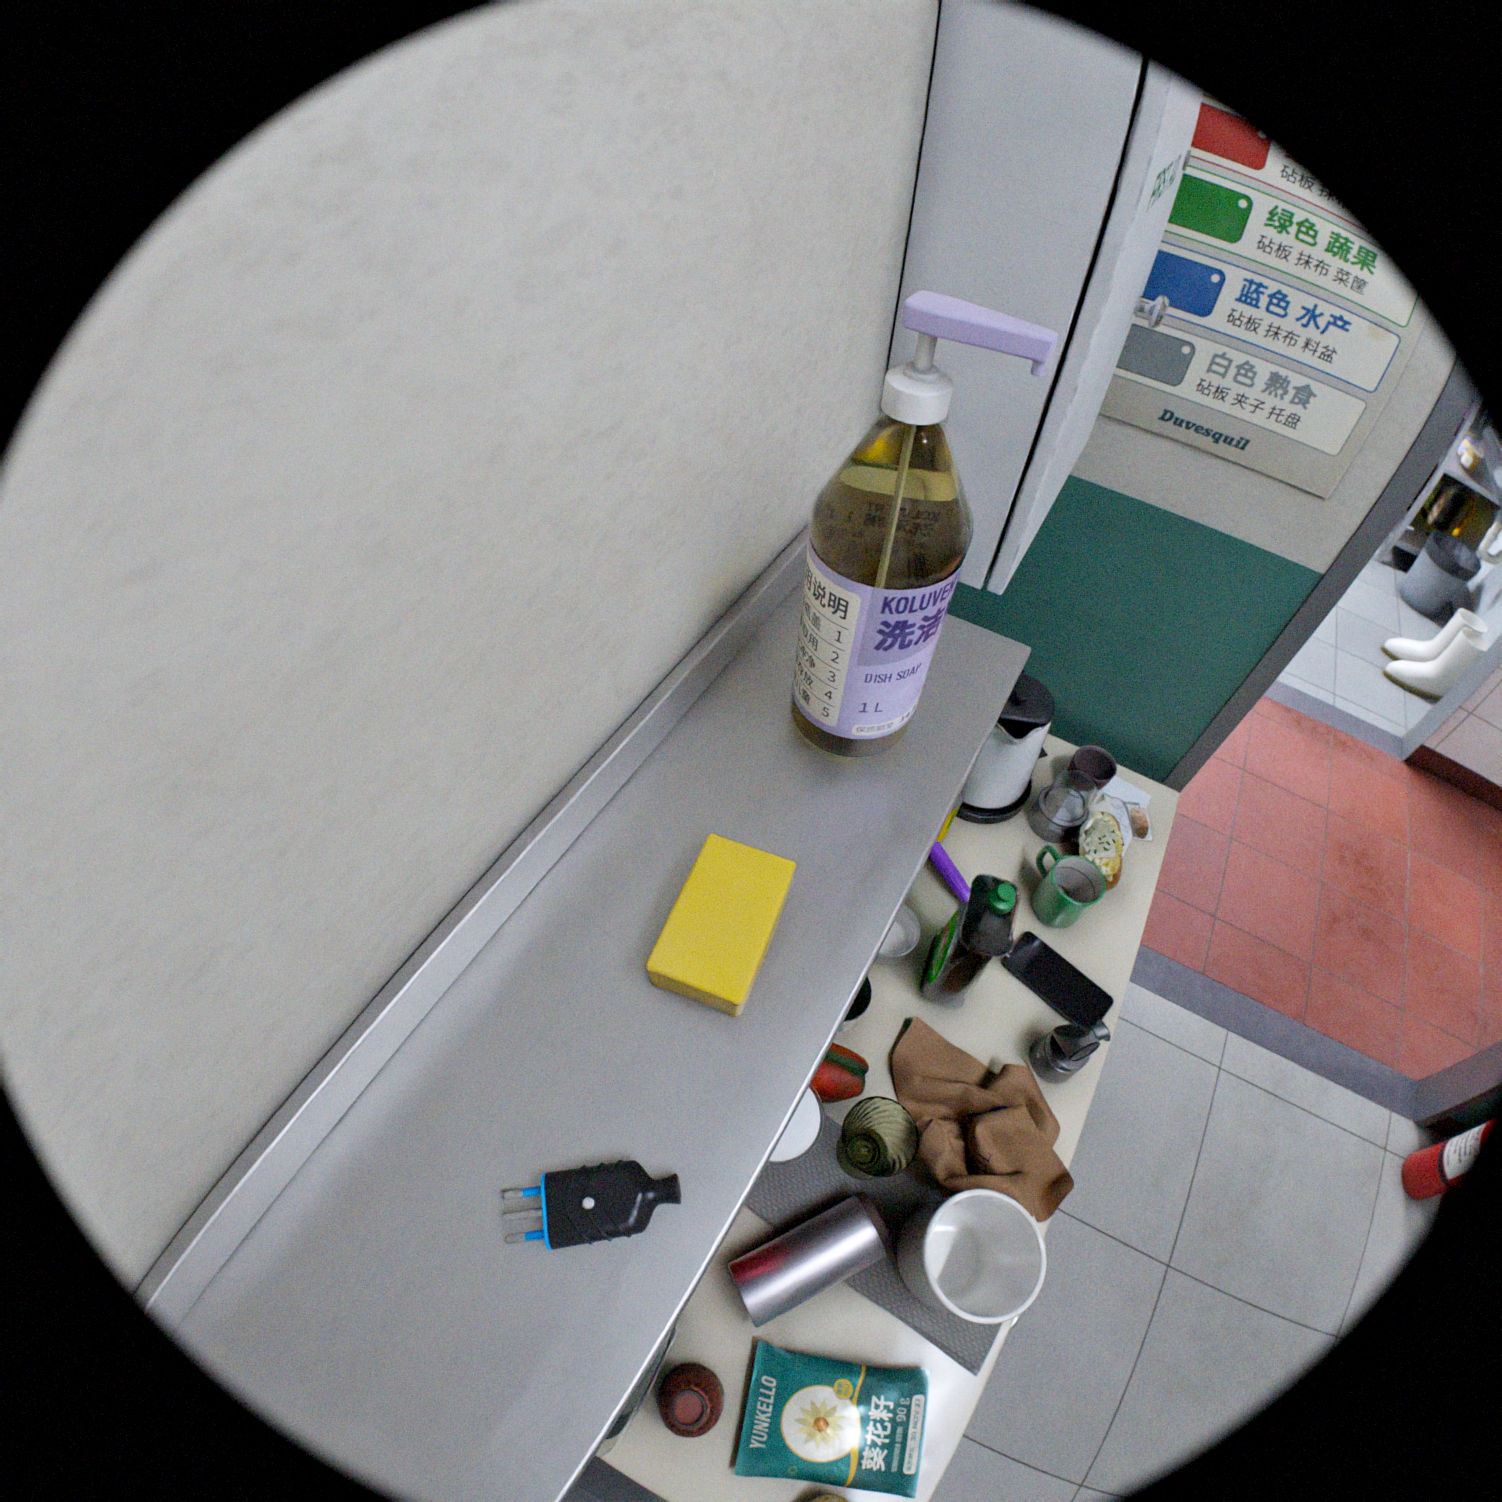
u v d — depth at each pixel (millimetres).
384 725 268
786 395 435
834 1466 651
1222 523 912
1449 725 2063
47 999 180
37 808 161
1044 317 471
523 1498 240
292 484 192
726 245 313
